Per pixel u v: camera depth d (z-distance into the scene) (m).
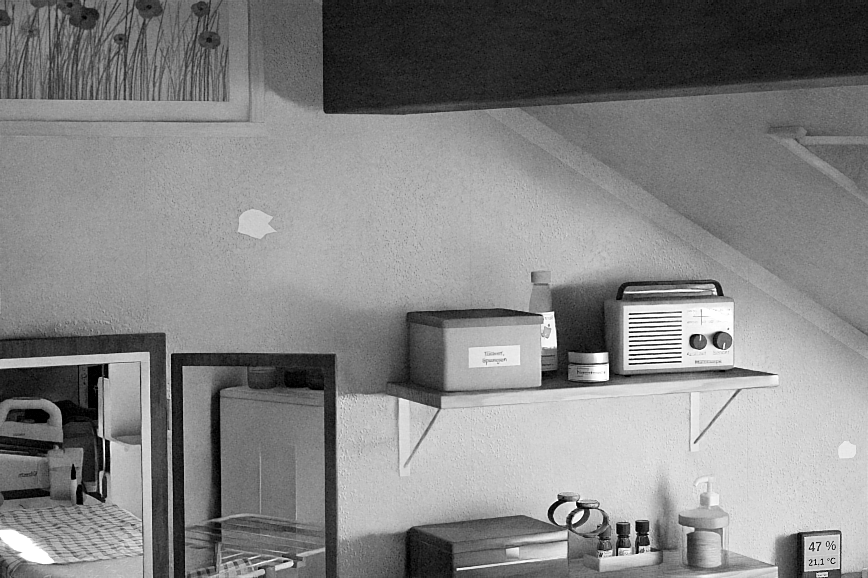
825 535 3.169
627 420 3.054
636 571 2.922
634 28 1.979
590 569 2.938
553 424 2.993
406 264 2.864
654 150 2.802
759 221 2.897
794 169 2.572
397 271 2.858
